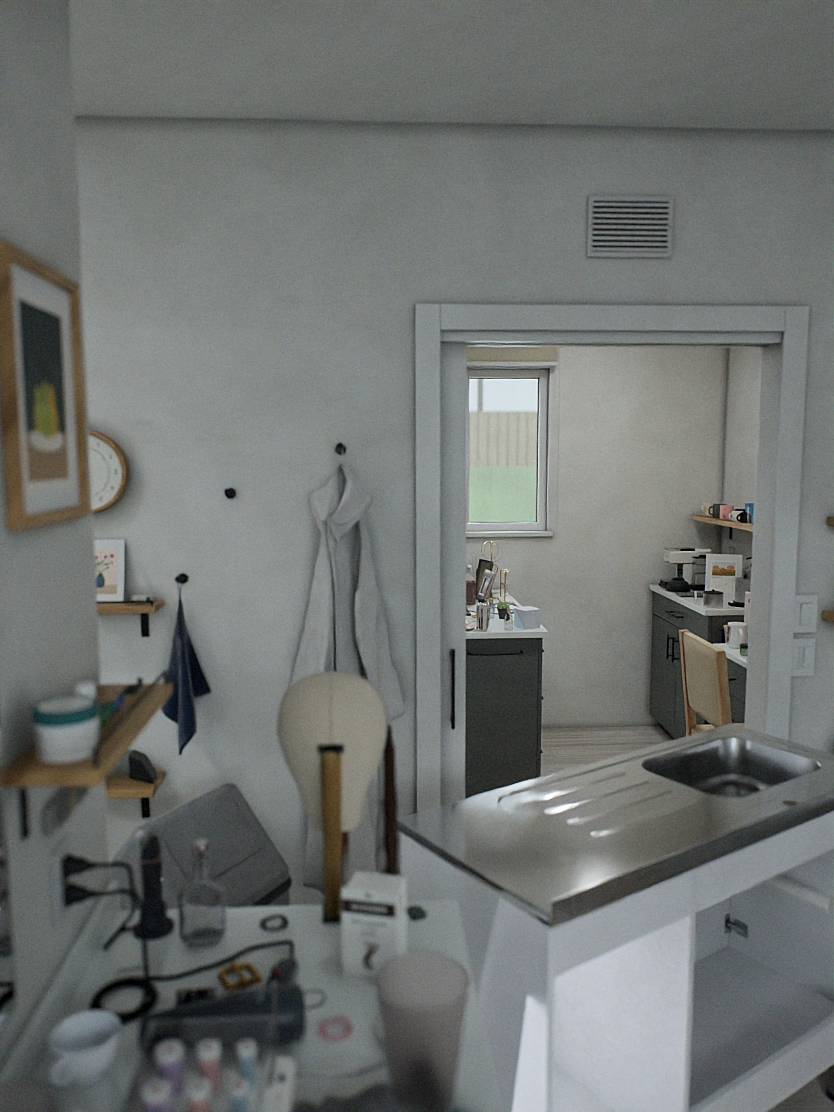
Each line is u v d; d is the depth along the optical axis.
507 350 5.087
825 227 2.460
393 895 1.378
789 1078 2.055
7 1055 1.156
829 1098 2.317
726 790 2.437
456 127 2.369
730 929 2.651
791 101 2.228
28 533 1.248
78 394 1.427
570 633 5.358
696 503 5.311
